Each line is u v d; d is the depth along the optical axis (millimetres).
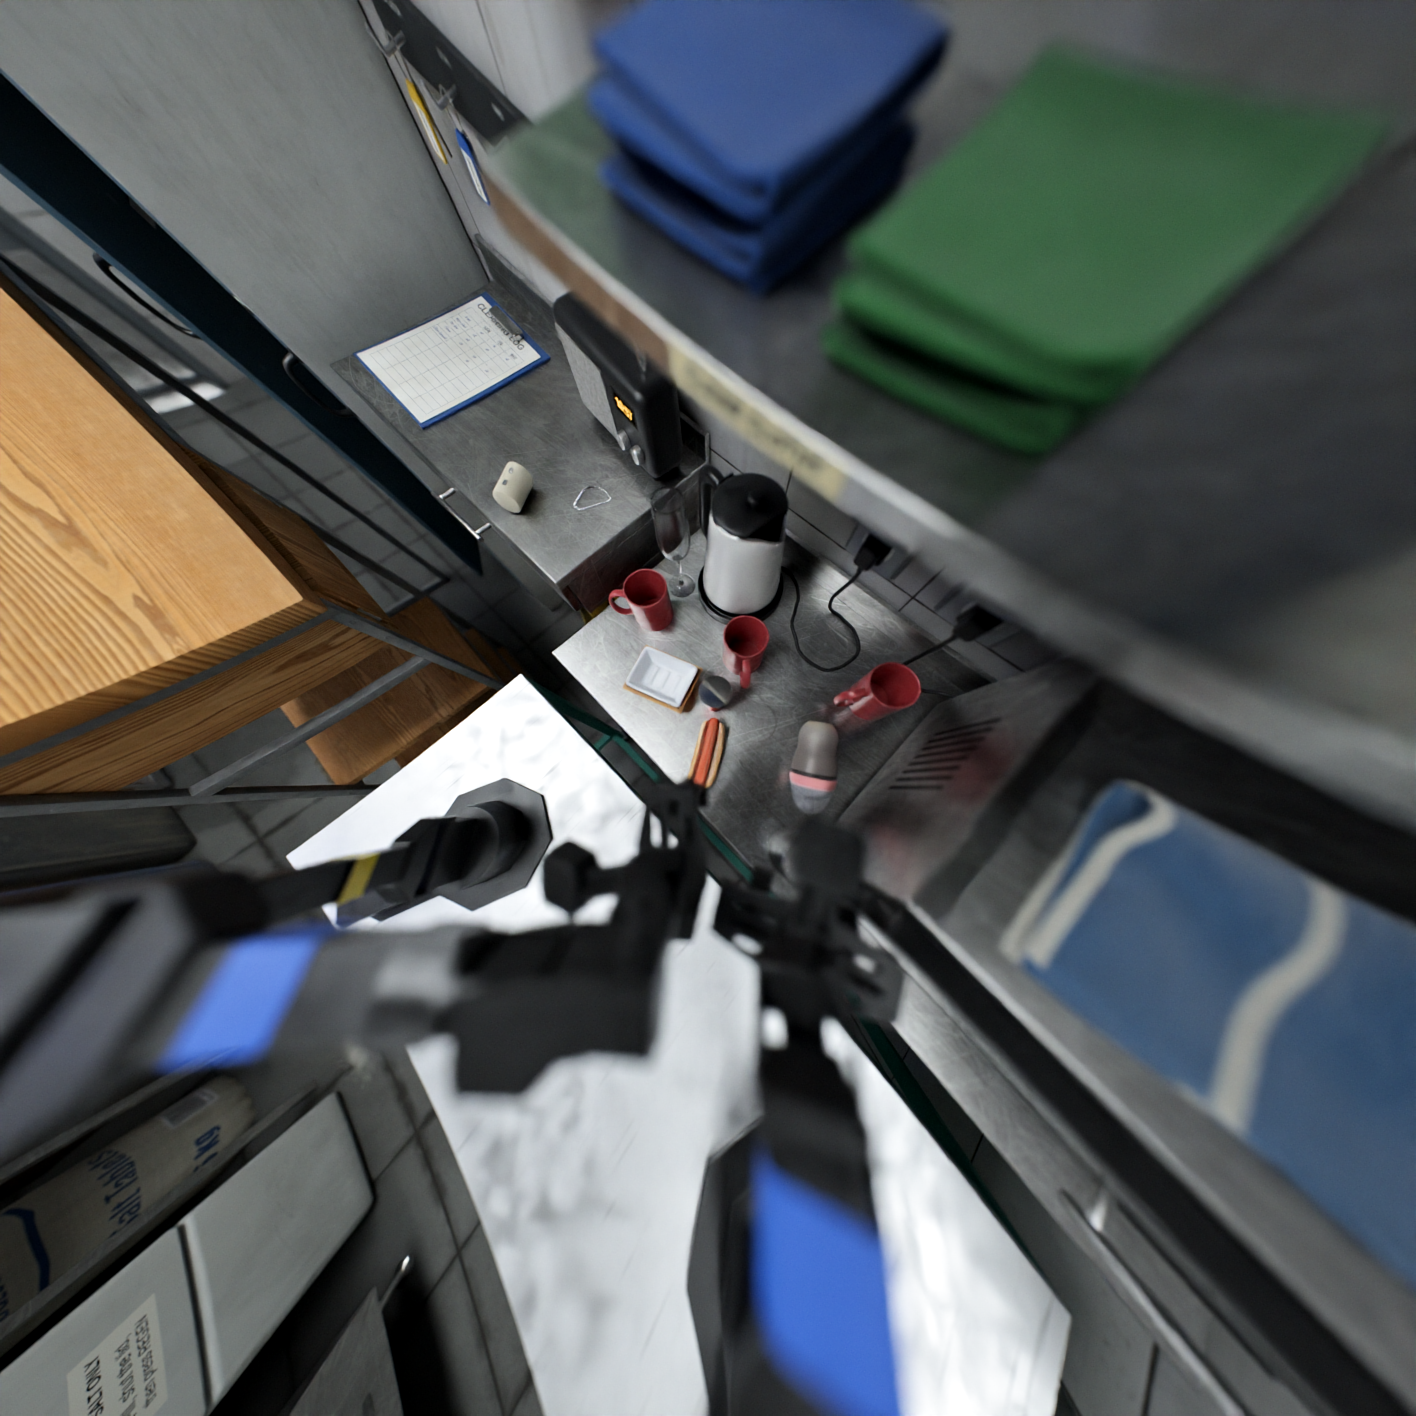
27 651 594
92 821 1348
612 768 673
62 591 621
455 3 553
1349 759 164
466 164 712
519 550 685
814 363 227
